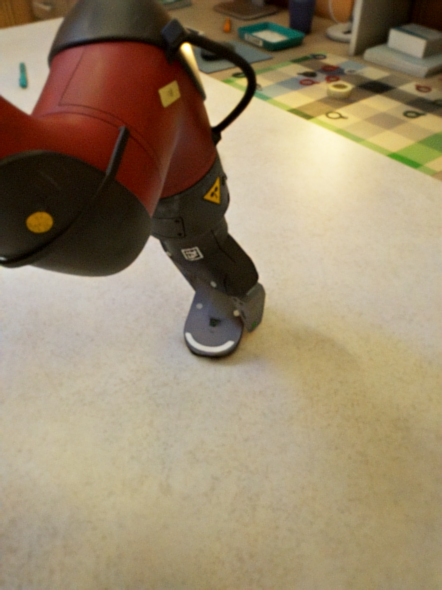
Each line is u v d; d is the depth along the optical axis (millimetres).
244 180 823
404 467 459
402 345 565
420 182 815
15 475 456
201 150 393
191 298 622
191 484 449
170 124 327
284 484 448
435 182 814
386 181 818
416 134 1132
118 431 488
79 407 508
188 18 1802
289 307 609
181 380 532
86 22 322
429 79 1370
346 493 442
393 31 1458
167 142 321
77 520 426
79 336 578
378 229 723
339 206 766
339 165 856
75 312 606
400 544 410
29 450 474
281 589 387
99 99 291
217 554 406
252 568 398
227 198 451
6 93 1091
